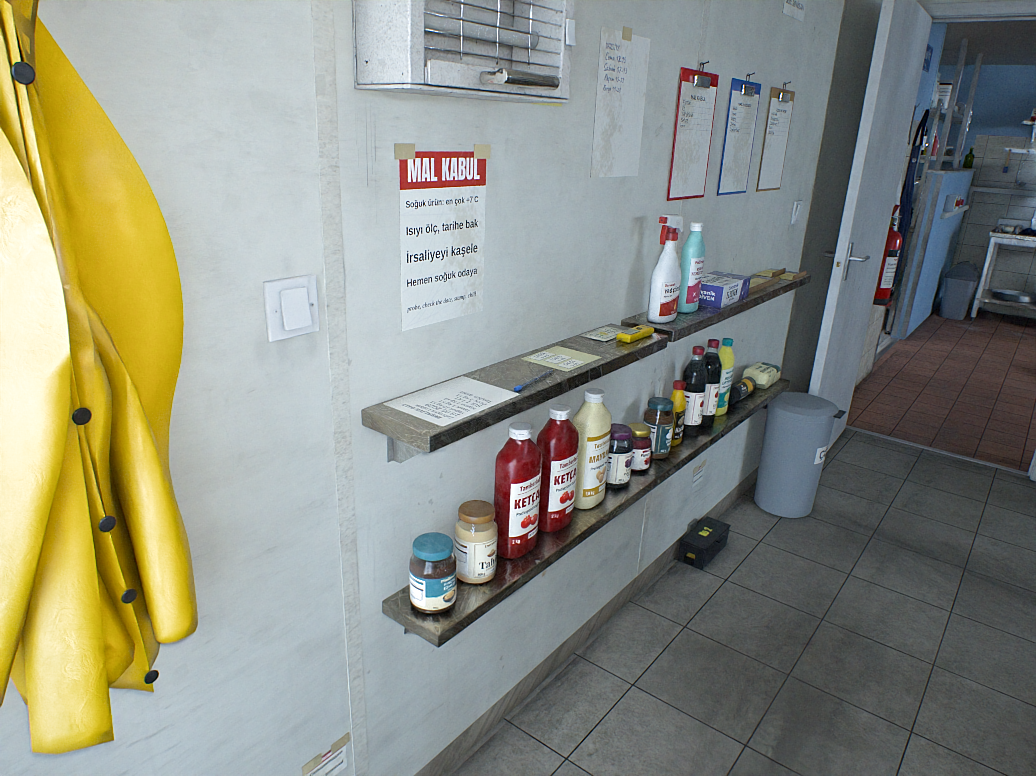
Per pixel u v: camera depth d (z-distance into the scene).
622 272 1.746
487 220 1.302
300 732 1.251
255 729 1.164
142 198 0.753
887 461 3.435
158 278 0.794
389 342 1.185
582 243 1.572
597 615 2.157
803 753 1.769
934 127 5.184
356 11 0.961
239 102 0.877
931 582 2.488
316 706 1.267
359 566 1.265
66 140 0.688
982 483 3.245
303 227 0.997
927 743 1.807
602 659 2.068
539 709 1.879
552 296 1.531
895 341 5.545
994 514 2.970
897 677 2.034
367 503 1.240
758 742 1.798
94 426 0.696
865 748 1.788
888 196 3.201
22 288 0.602
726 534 2.641
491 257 1.338
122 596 0.777
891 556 2.639
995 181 6.448
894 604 2.362
